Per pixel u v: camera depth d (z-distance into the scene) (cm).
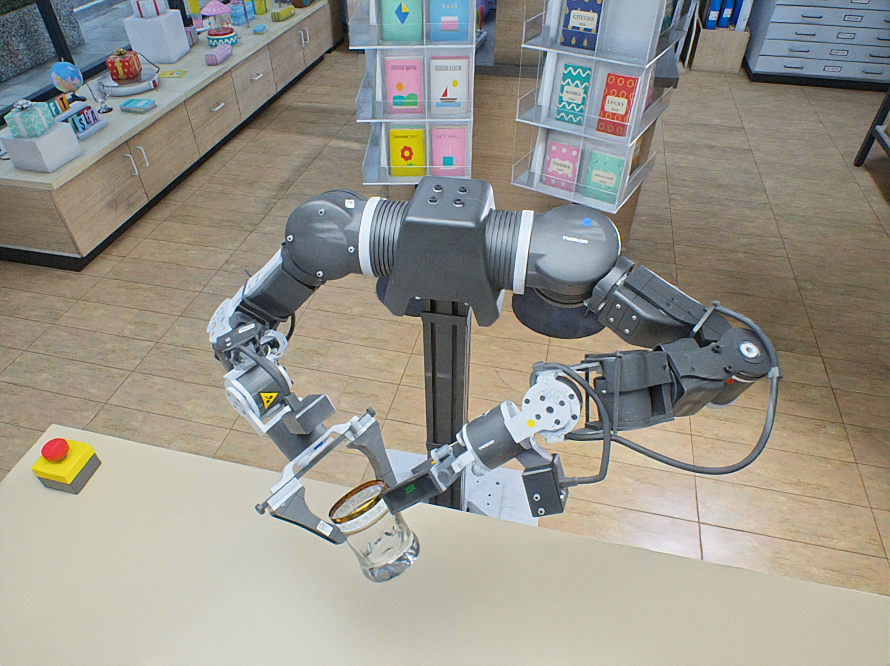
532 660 78.1
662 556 88.3
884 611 81.2
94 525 94.3
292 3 435.8
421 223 67.2
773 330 233.8
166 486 99.5
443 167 206.7
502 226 69.4
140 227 302.9
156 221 306.9
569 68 177.1
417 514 94.6
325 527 65.0
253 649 79.9
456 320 78.9
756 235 284.1
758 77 432.0
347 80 455.1
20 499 98.2
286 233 74.5
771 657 77.4
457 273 70.8
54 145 247.0
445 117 191.2
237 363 66.7
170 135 311.7
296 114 407.7
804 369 217.7
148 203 313.5
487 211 70.3
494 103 230.4
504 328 238.5
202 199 322.8
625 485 183.2
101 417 208.7
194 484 99.7
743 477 184.1
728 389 63.9
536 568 87.5
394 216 71.7
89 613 83.9
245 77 372.0
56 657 79.5
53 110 277.3
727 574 85.9
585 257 67.2
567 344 230.8
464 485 113.7
